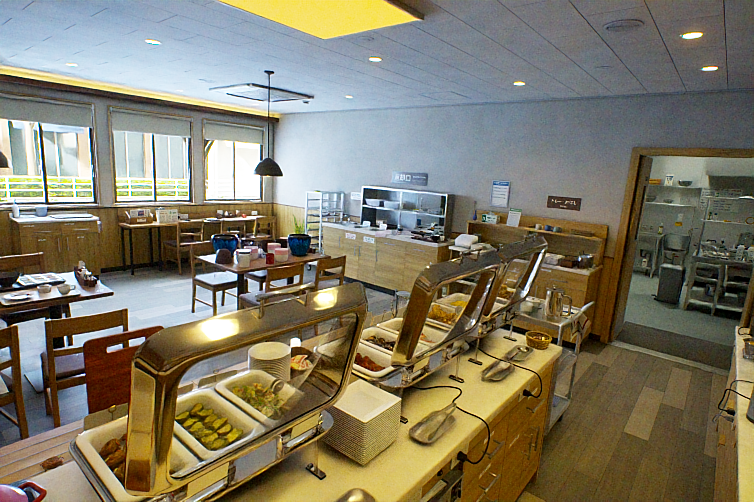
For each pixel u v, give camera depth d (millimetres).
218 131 7055
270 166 4260
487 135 5217
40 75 5182
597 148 4455
